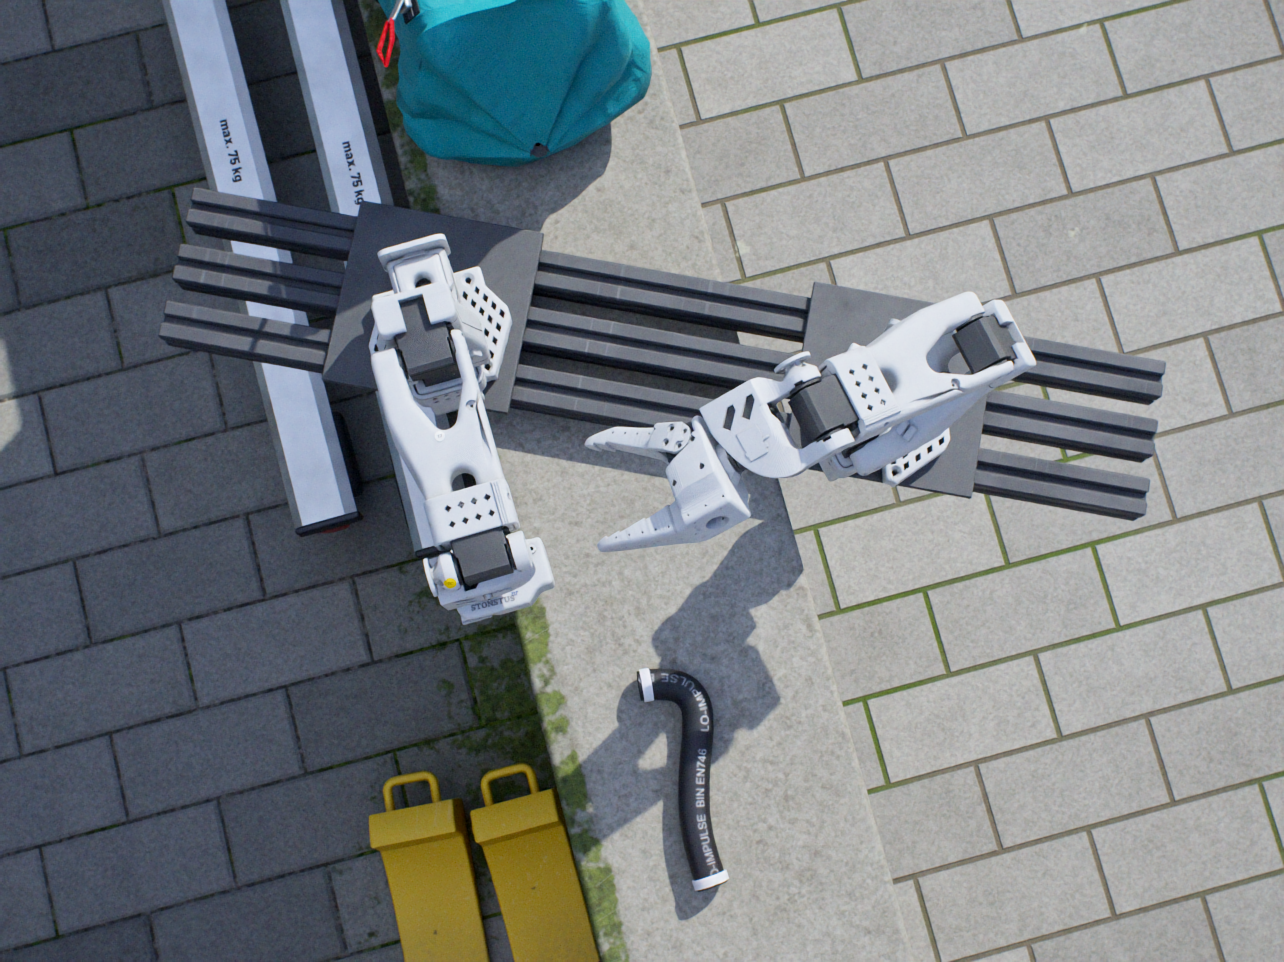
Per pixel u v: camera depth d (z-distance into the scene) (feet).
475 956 5.674
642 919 3.985
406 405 3.251
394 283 3.886
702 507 3.220
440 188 4.287
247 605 5.927
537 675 4.081
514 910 5.673
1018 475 4.082
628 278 4.146
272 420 5.708
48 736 5.837
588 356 4.132
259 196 5.829
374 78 6.244
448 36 3.669
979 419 4.067
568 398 4.092
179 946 5.720
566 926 5.685
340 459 5.684
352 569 5.937
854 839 4.018
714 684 4.078
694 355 4.129
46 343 6.072
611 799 4.031
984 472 4.067
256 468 5.997
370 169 5.847
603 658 4.088
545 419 4.187
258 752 5.831
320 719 5.851
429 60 3.709
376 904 5.747
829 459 3.745
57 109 6.221
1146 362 4.113
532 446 4.176
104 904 5.742
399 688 5.870
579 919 5.689
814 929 3.982
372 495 5.983
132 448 6.009
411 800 5.806
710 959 3.970
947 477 4.043
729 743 4.055
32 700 5.858
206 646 5.892
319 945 5.723
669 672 4.017
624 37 3.861
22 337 6.076
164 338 4.124
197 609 5.911
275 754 5.830
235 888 5.763
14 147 6.195
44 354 6.066
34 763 5.820
